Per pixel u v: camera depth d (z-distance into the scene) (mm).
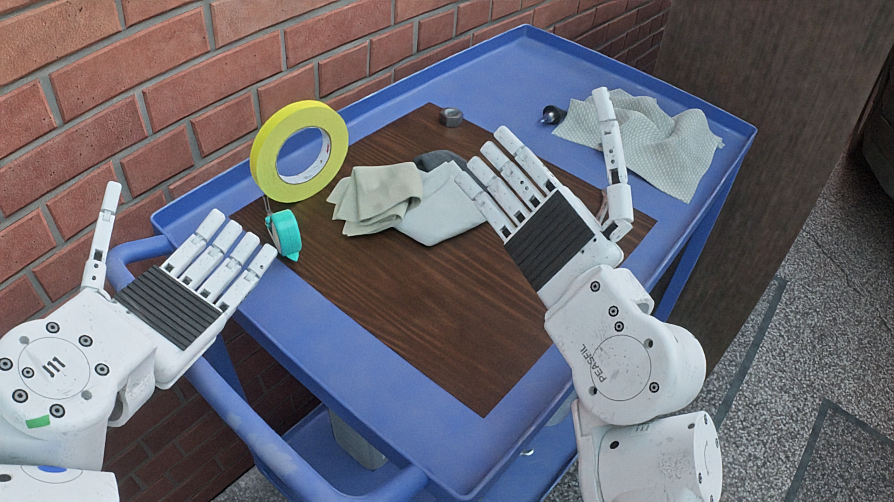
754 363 1594
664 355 378
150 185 713
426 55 1049
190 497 1138
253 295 618
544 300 499
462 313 621
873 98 2422
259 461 1089
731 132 942
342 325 599
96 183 640
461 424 527
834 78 839
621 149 486
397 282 646
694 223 711
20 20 461
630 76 1026
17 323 617
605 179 810
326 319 603
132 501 971
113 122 620
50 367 278
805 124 921
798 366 1588
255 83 776
